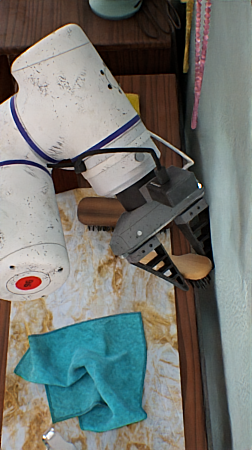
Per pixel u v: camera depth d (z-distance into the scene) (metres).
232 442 1.125
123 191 0.894
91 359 1.127
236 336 1.039
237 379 1.044
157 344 1.195
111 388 1.117
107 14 1.584
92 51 0.864
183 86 1.853
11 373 1.175
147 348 1.191
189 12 1.022
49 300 1.247
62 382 1.150
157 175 0.819
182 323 1.217
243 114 0.906
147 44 1.557
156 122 1.469
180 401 1.139
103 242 1.309
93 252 1.298
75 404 1.135
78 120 0.851
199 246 0.933
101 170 0.869
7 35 1.576
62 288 1.259
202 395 1.148
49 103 0.855
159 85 1.526
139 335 1.202
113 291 1.253
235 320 1.043
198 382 1.158
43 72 0.841
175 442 1.104
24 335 1.212
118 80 1.538
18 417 1.133
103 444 1.106
